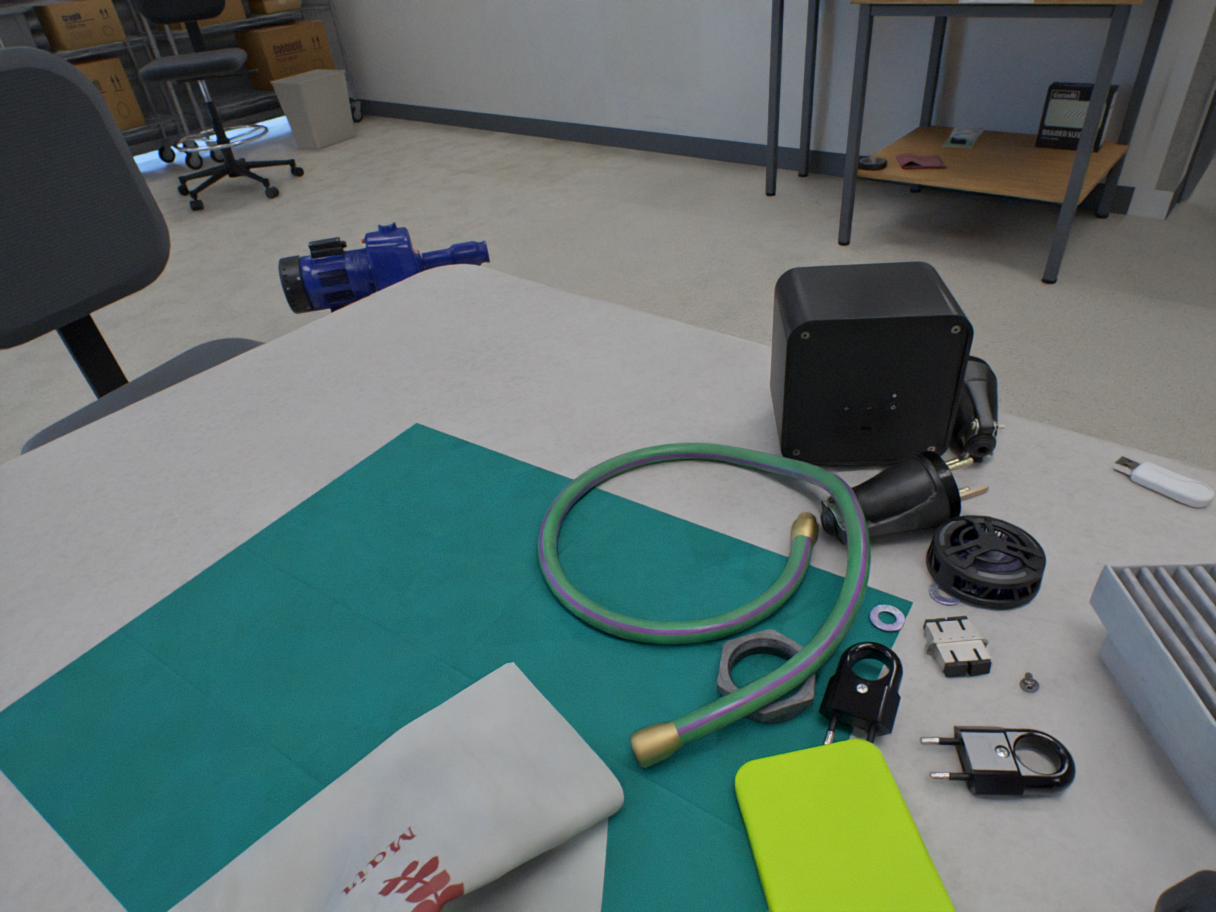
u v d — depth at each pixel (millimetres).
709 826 363
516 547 532
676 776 385
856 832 341
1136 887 326
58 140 1228
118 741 430
